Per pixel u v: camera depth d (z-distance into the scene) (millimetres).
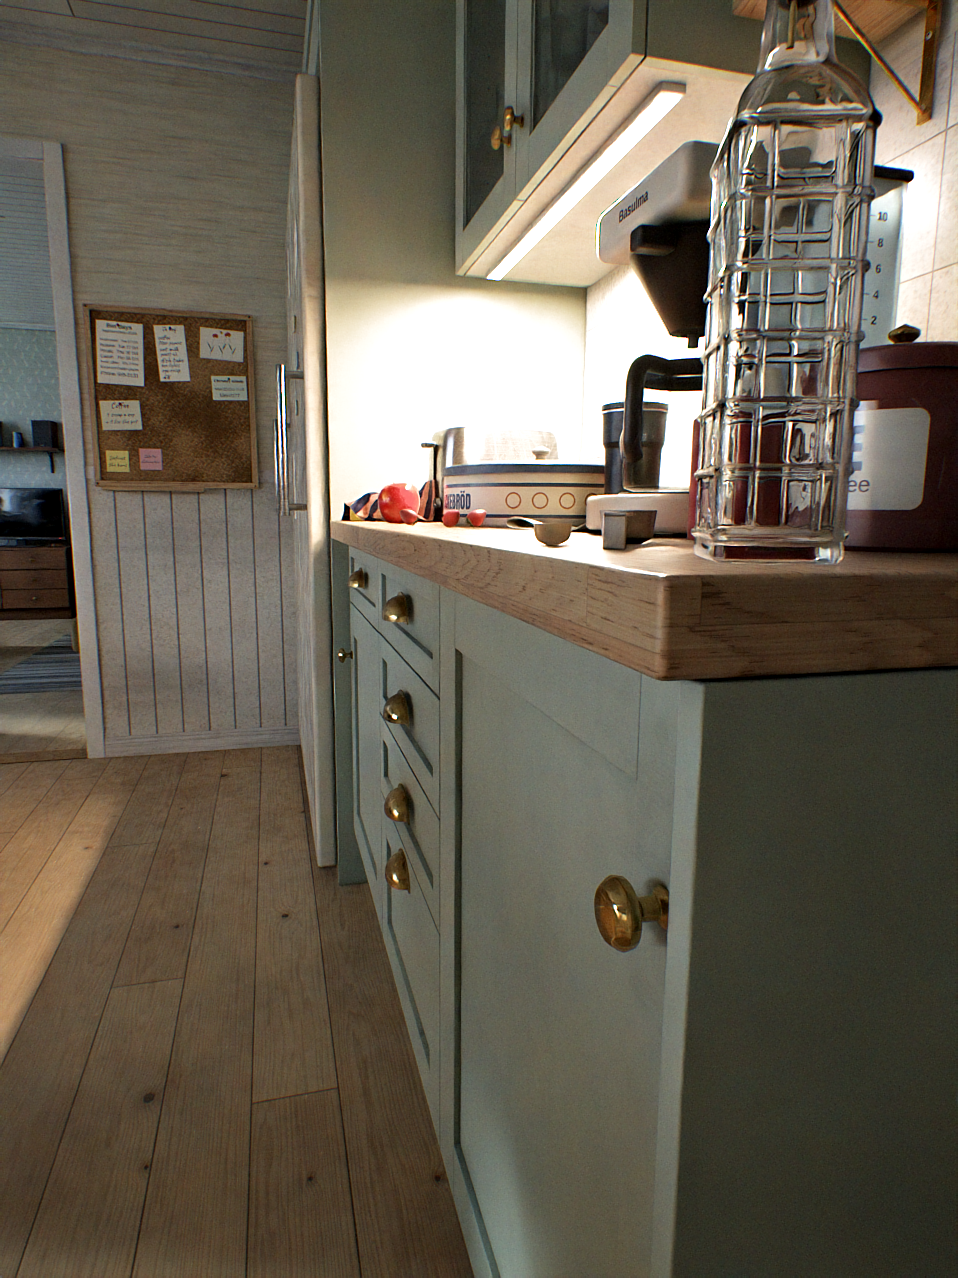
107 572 2832
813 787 314
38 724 3361
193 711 2988
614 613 320
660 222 713
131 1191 1064
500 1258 720
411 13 1673
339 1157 1123
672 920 322
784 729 306
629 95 995
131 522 2827
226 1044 1359
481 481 1138
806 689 306
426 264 1762
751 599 291
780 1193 344
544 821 559
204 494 2877
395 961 1275
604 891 361
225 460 2867
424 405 1809
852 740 316
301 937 1702
